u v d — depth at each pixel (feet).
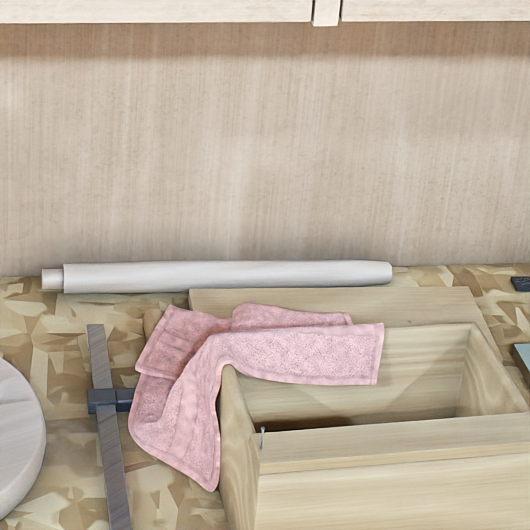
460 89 5.665
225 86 5.536
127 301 5.630
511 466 4.312
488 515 4.379
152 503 4.635
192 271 5.649
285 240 5.857
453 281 5.865
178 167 5.658
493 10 3.450
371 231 5.889
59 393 5.107
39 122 5.504
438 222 5.910
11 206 5.640
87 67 5.433
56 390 5.122
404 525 4.336
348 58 5.549
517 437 4.300
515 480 4.338
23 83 5.429
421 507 4.318
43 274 5.593
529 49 5.628
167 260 5.829
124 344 5.381
